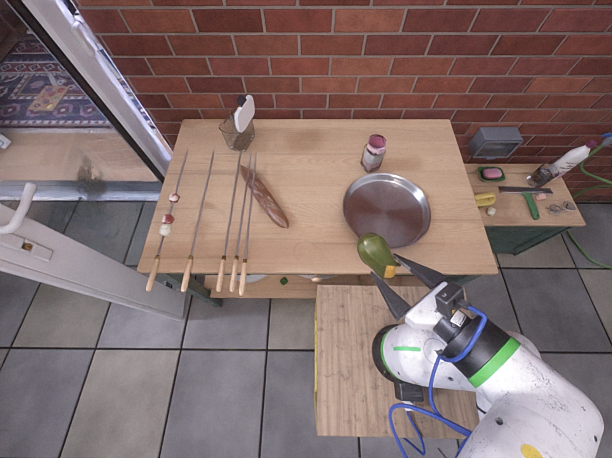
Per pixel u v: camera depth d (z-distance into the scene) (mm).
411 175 1005
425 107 1141
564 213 1258
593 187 1598
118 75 2429
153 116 1194
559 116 1177
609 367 1364
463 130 1254
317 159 1042
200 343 1426
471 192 969
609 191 1698
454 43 909
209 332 1451
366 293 844
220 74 1014
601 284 1558
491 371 397
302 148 1068
